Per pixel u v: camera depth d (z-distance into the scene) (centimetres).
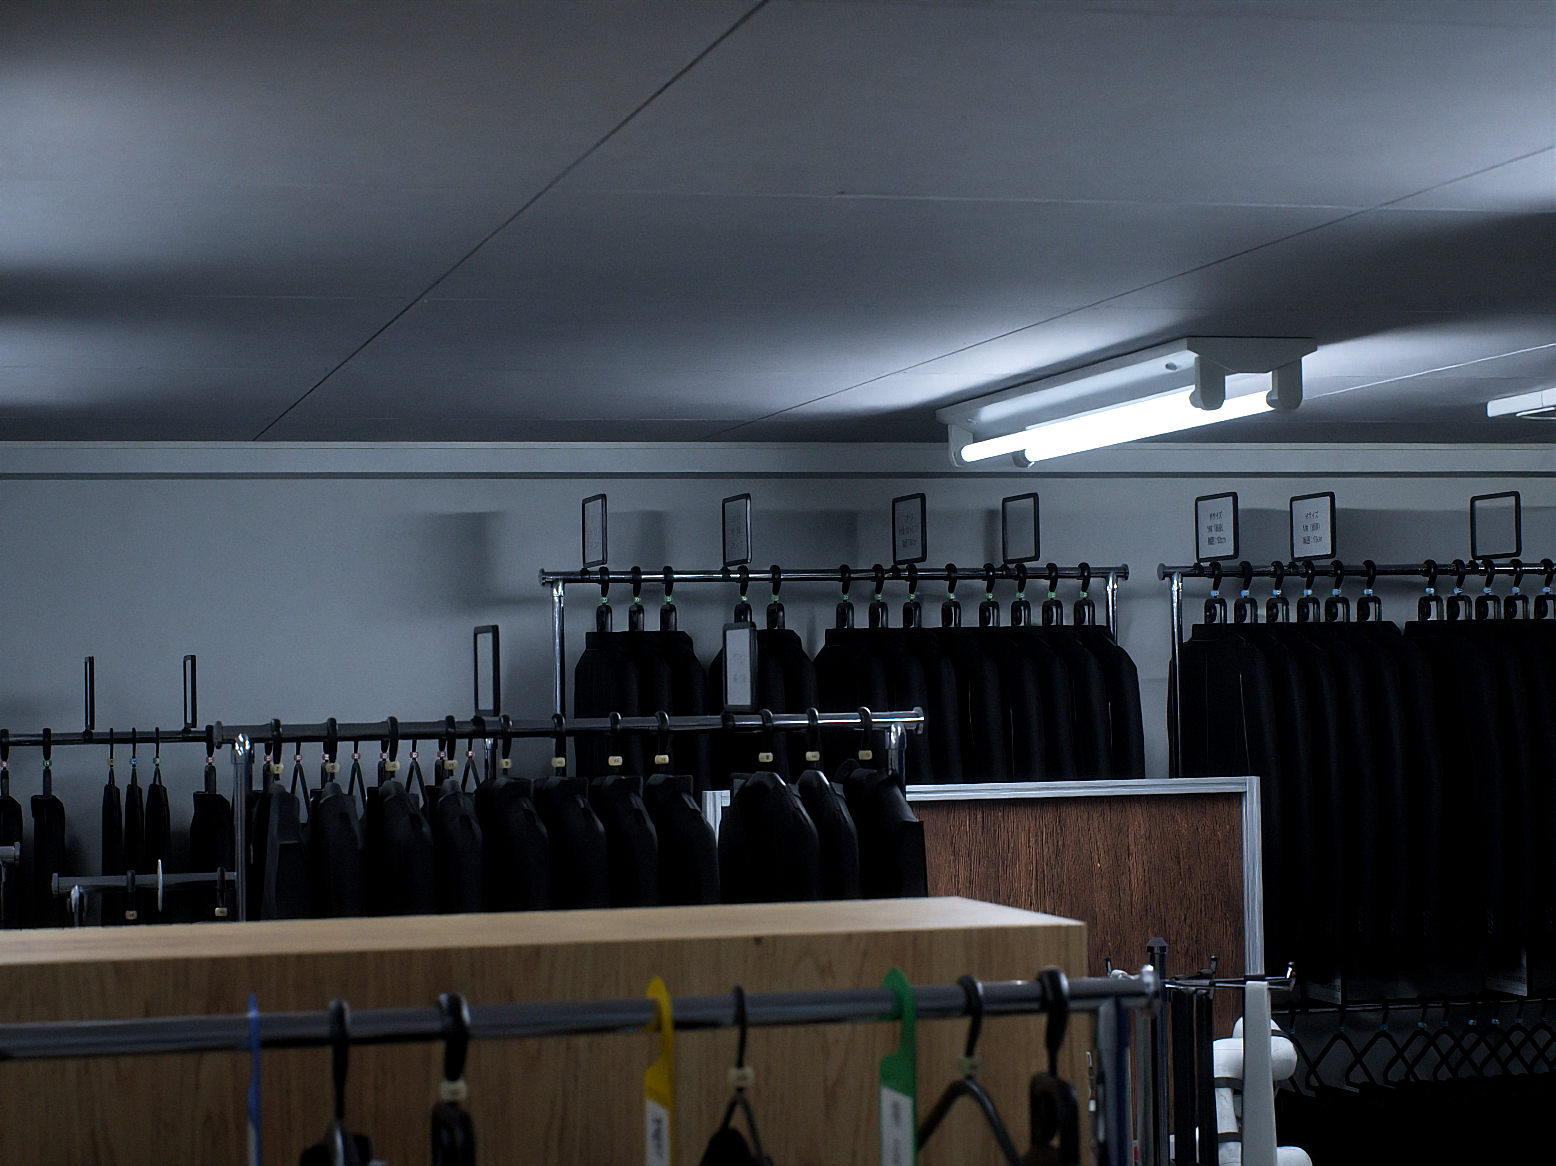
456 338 479.0
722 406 605.3
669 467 693.6
